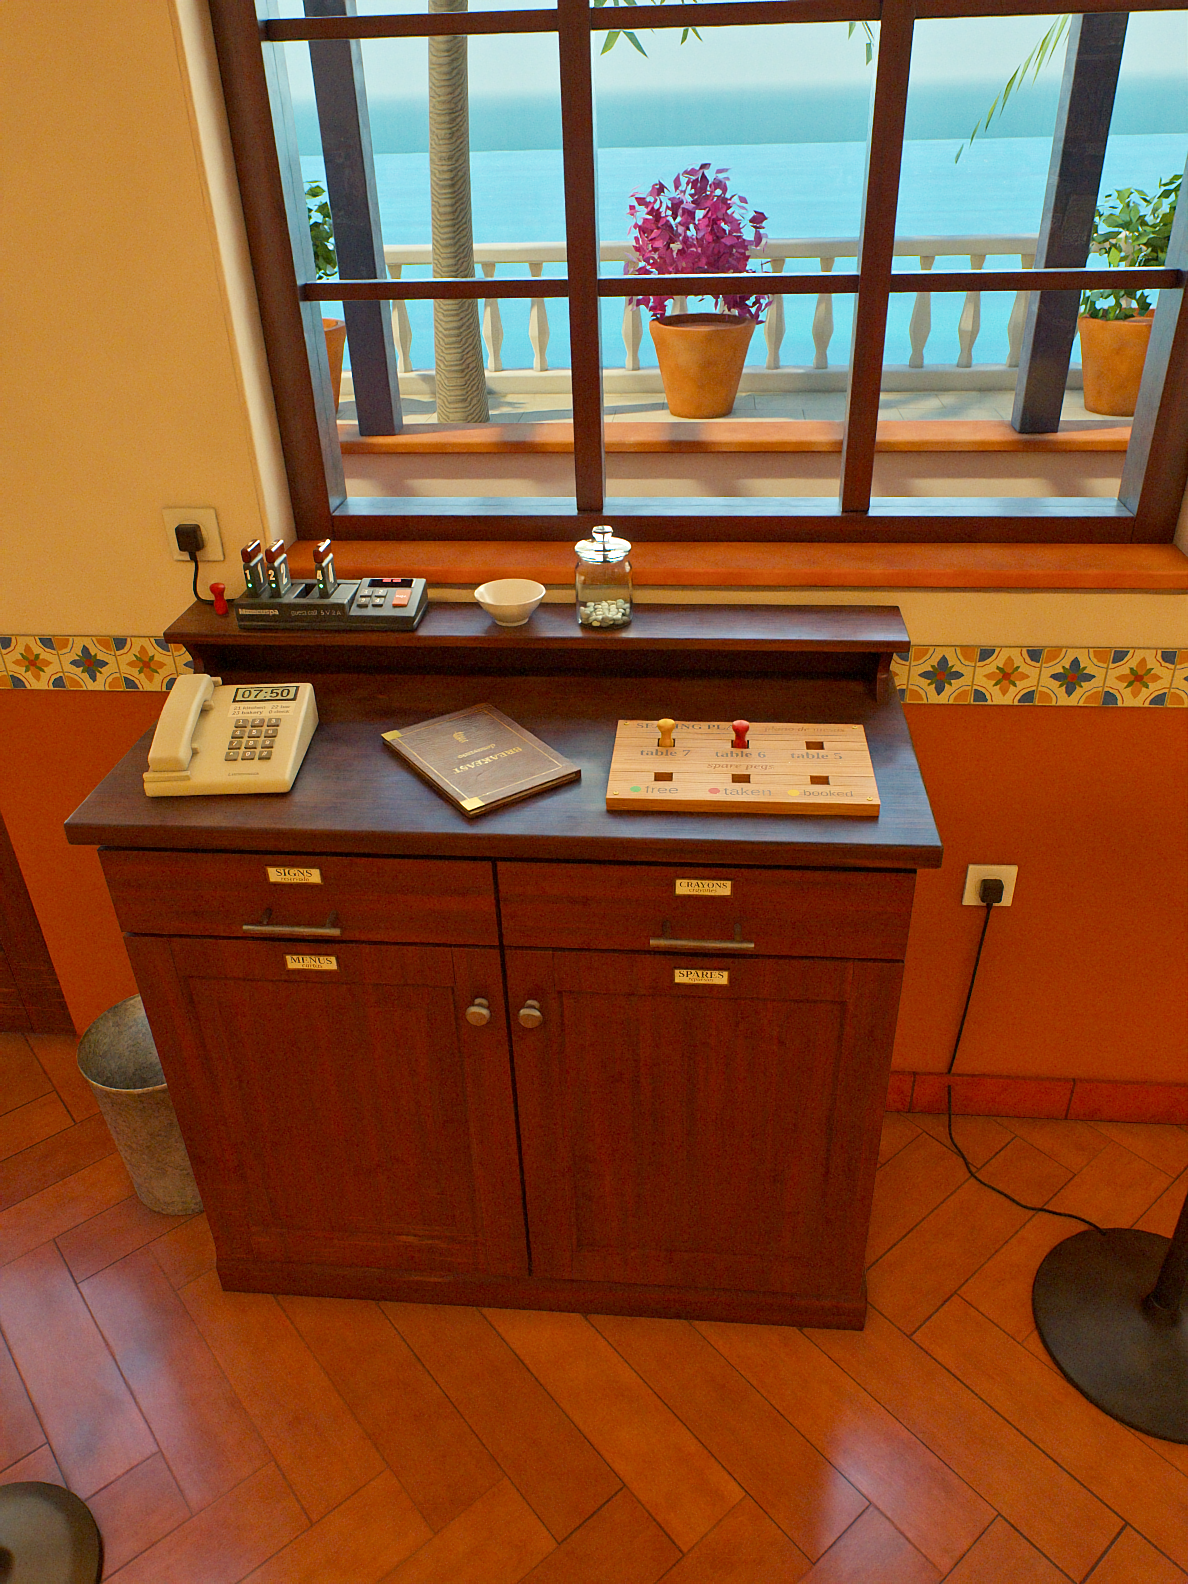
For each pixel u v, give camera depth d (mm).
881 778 1513
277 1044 1664
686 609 1753
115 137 1535
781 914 1468
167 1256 2048
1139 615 1747
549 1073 1645
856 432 1772
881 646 1640
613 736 1631
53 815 2115
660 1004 1570
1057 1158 2184
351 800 1500
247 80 1585
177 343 1665
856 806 1430
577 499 1864
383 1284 1938
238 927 1557
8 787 2092
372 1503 1678
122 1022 2129
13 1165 2234
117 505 1799
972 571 1718
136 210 1579
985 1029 2182
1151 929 2034
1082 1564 1585
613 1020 1585
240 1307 1957
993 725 1860
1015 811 1937
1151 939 2045
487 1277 1915
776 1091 1627
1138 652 1772
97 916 2230
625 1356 1863
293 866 1495
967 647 1792
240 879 1515
